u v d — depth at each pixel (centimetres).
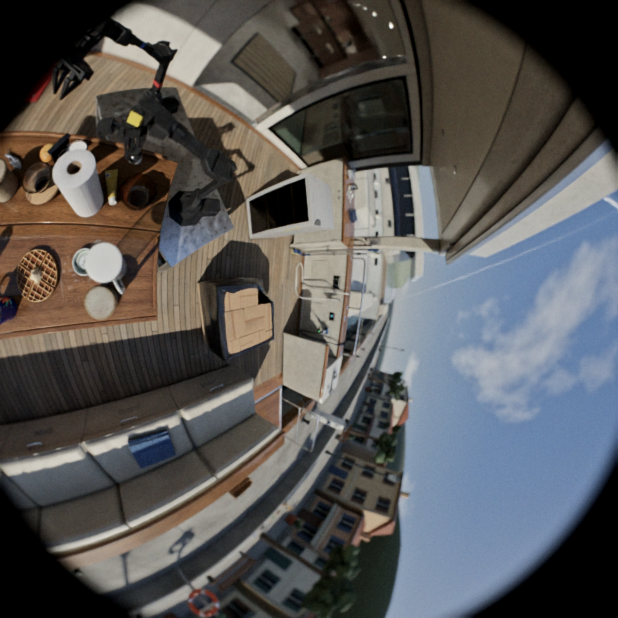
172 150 41.7
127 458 38.2
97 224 23.2
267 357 220.1
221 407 108.9
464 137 34.6
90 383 46.5
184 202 53.8
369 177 452.1
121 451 36.7
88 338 49.1
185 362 120.7
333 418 370.7
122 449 37.7
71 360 35.9
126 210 31.1
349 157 186.1
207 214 71.4
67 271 17.1
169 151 40.8
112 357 64.7
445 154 71.4
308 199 110.4
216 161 34.0
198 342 131.8
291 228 129.7
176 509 36.0
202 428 92.1
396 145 140.9
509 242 64.2
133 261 38.9
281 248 211.4
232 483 78.8
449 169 74.8
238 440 104.2
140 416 60.7
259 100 103.1
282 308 233.8
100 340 57.2
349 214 181.9
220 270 142.5
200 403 93.8
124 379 71.5
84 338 46.3
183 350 118.8
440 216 131.2
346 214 176.4
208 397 101.5
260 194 133.0
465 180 55.4
